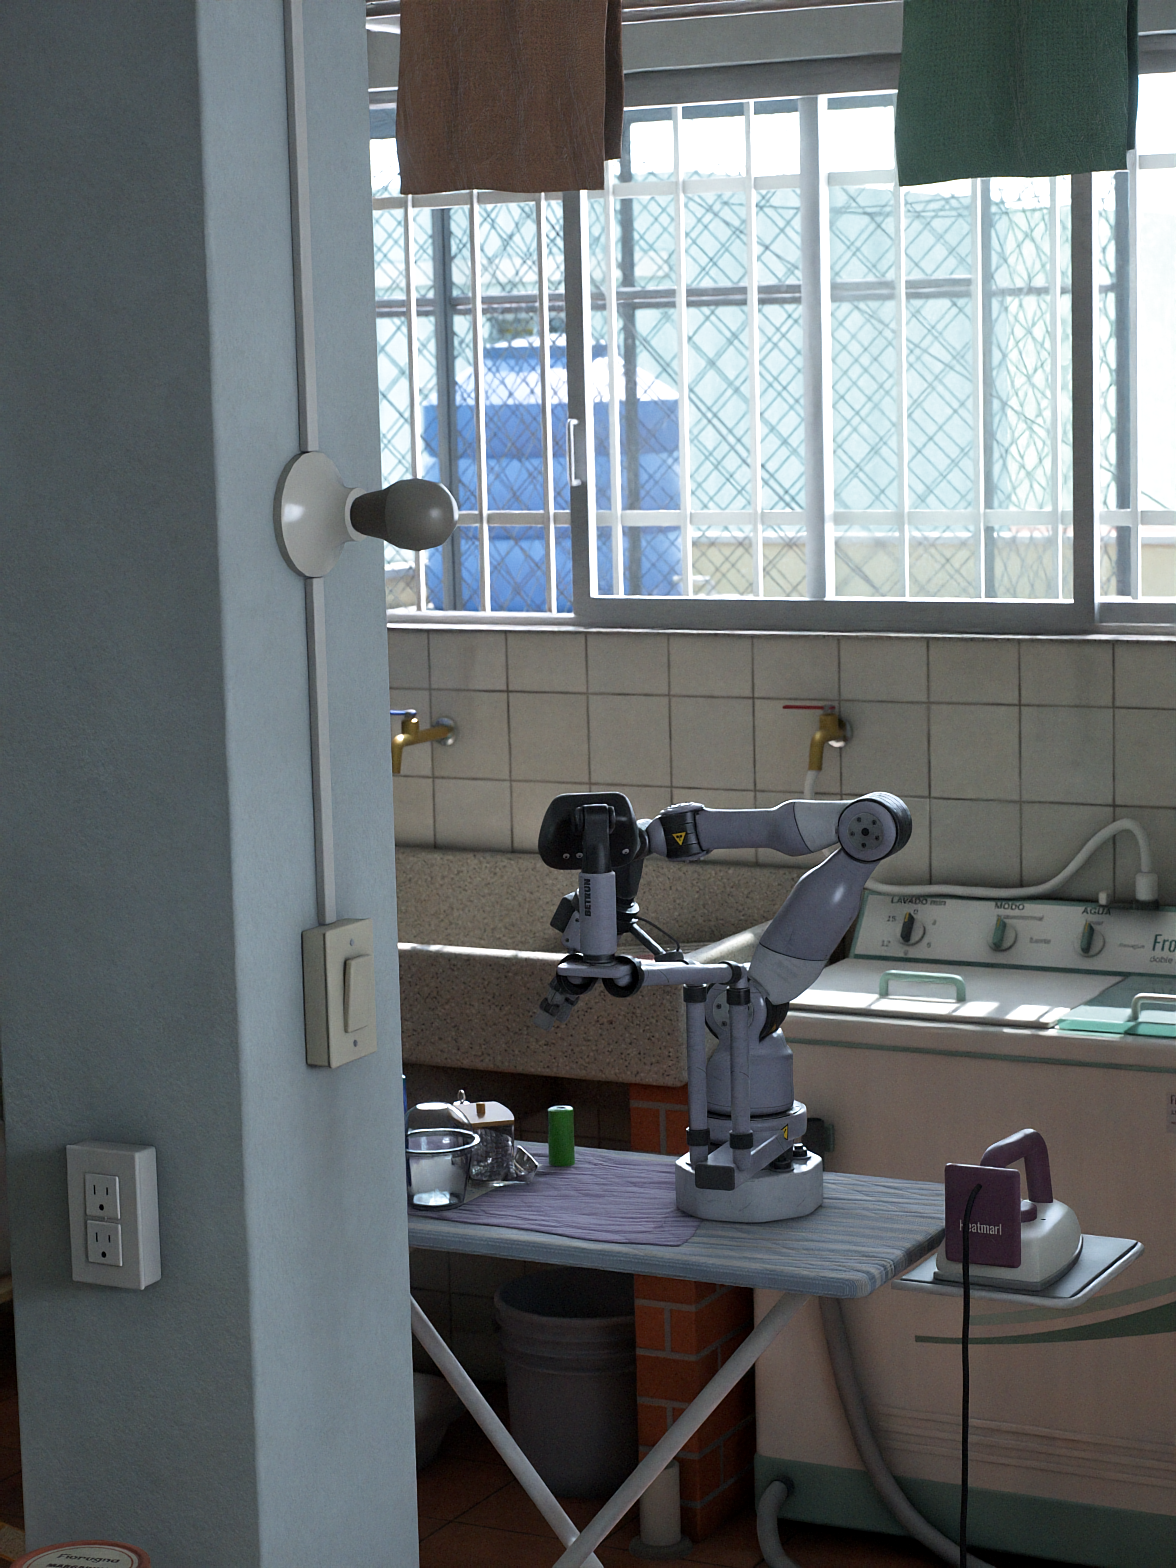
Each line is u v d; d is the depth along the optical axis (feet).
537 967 15.383
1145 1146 14.472
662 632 17.008
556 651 17.348
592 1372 16.068
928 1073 14.920
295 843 8.684
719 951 15.459
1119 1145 14.529
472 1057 15.617
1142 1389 14.628
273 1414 8.693
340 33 8.734
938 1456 15.148
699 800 17.063
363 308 8.892
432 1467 16.752
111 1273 8.671
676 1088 15.303
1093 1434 14.768
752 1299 16.010
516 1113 17.114
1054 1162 14.685
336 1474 8.994
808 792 16.353
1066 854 16.146
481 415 17.871
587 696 17.295
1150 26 15.424
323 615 8.712
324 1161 8.876
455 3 12.326
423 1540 15.712
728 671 16.887
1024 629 16.284
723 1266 10.069
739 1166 10.105
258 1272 8.600
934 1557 15.313
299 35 8.500
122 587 8.487
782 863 16.884
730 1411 15.825
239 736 8.424
